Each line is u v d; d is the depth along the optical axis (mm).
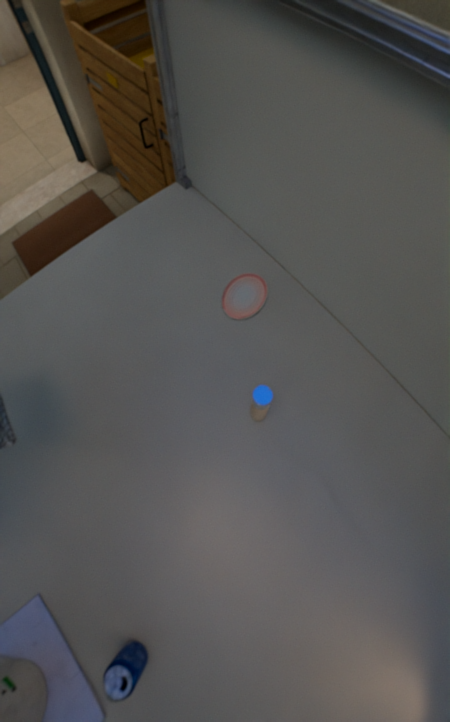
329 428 844
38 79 3123
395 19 367
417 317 686
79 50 1502
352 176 599
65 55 1736
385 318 777
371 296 772
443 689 628
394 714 616
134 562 739
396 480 792
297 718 617
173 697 634
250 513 777
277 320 954
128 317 968
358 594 702
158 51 743
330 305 936
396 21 360
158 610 700
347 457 817
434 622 672
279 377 895
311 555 738
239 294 981
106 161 2480
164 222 1093
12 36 3158
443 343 664
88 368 916
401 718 613
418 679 635
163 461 825
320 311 962
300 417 856
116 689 552
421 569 714
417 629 669
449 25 992
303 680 641
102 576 727
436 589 697
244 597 709
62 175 2502
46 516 776
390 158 510
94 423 861
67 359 927
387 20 362
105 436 848
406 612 682
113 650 668
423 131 437
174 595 712
